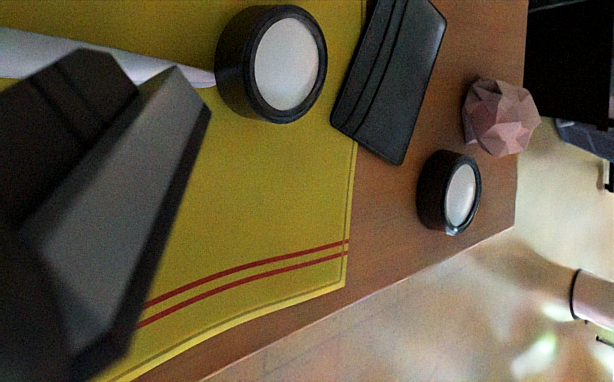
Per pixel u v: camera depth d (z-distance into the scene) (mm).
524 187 2654
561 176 3024
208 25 206
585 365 3367
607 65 1336
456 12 347
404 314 1911
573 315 3182
